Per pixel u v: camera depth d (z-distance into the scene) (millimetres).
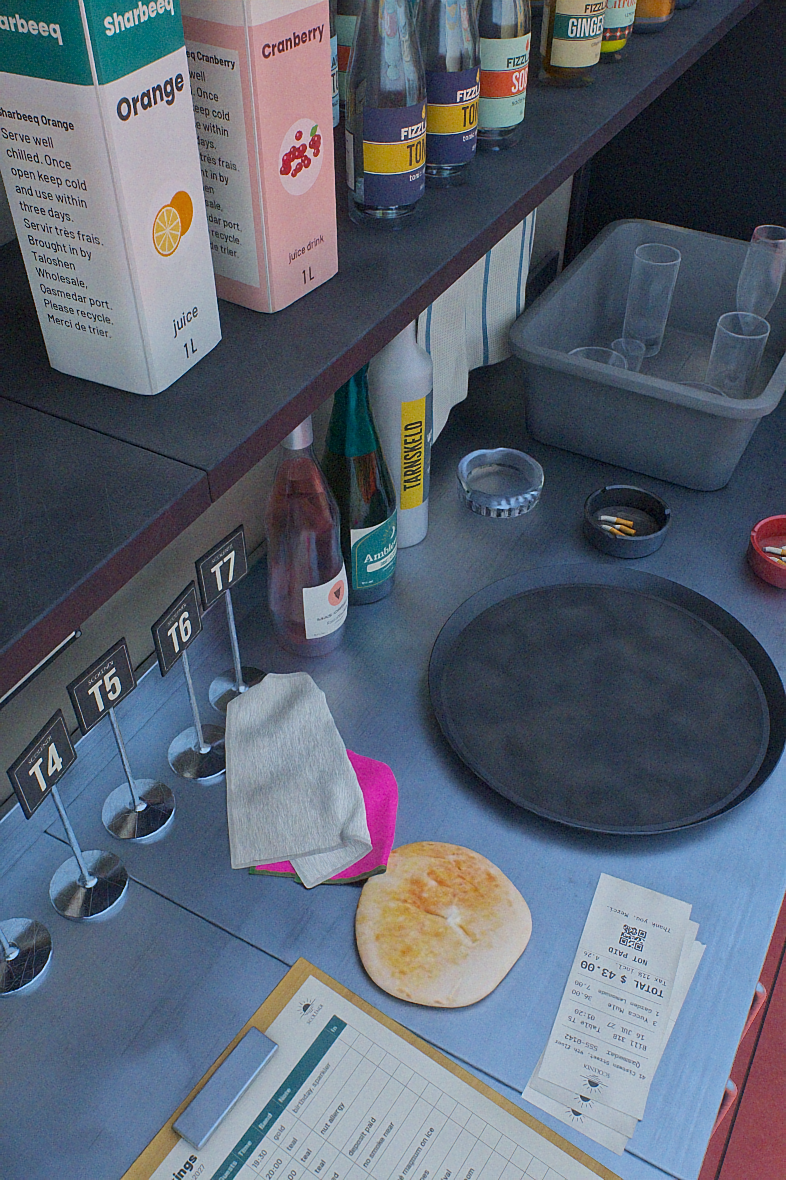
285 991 824
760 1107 1642
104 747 974
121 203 477
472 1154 737
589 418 1308
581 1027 806
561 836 934
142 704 1008
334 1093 767
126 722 994
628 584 1167
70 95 446
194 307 553
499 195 743
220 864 911
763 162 1542
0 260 664
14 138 474
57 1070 782
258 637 1114
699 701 1046
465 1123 752
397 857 897
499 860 916
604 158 1664
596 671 1075
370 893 872
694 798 960
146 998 823
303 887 895
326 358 579
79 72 438
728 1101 901
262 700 1035
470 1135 746
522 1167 731
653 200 1663
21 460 507
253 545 1127
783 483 1318
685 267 1533
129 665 848
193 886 896
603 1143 746
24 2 427
